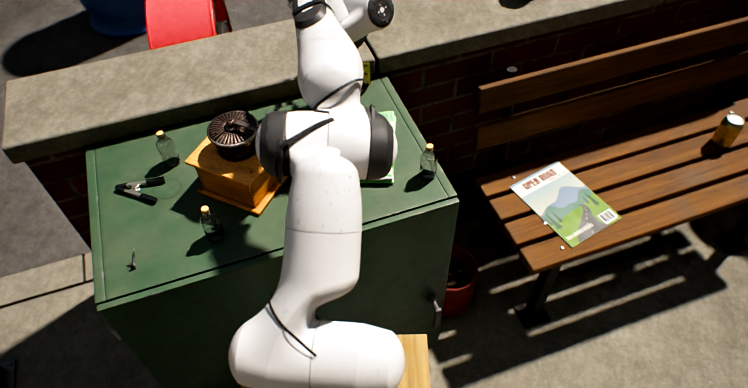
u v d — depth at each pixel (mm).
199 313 1278
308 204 777
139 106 1434
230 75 1503
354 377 783
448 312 2039
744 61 1961
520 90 1700
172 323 1271
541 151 2184
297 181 793
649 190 1837
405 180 1341
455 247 2016
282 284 806
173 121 1461
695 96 2268
